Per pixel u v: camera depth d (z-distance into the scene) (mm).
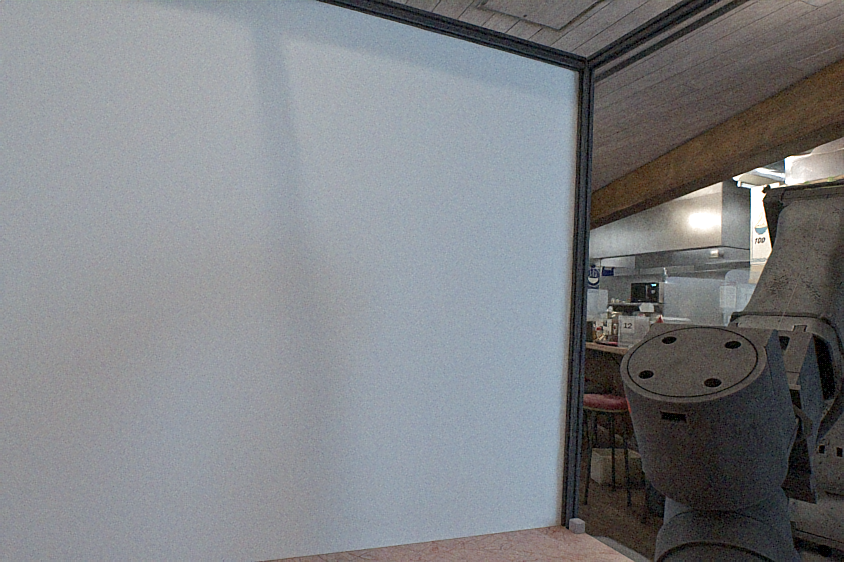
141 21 688
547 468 903
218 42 724
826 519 438
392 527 794
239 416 717
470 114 871
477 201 870
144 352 676
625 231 6917
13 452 619
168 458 682
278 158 750
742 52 2812
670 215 6257
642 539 2723
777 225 445
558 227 930
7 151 627
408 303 817
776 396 242
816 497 288
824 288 353
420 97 838
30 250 633
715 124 3840
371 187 801
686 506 260
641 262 8485
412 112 832
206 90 716
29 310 630
